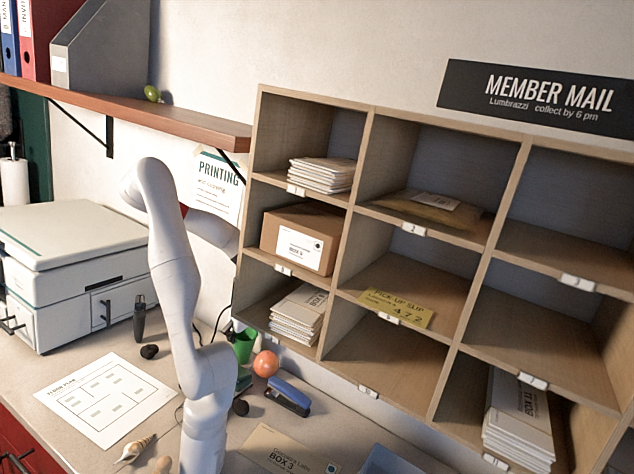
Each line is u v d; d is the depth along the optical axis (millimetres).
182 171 1271
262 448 904
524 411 651
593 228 719
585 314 754
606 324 664
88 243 1107
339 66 917
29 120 1674
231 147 753
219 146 769
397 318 618
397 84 856
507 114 745
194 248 1318
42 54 1077
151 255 733
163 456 765
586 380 554
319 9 914
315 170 675
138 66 1185
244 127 964
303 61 963
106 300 1131
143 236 1230
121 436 865
